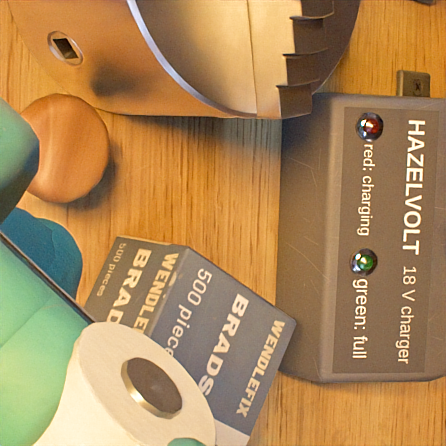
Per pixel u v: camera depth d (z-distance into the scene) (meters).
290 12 0.239
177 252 0.272
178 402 0.065
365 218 0.334
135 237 0.289
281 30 0.243
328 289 0.336
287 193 0.346
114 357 0.065
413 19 0.401
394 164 0.333
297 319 0.346
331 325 0.338
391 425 0.421
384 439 0.419
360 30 0.375
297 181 0.342
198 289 0.275
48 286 0.066
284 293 0.350
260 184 0.341
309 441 0.378
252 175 0.337
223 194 0.328
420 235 0.337
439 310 0.342
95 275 0.291
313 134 0.335
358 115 0.329
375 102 0.330
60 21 0.244
